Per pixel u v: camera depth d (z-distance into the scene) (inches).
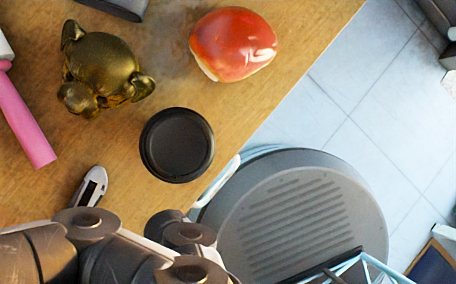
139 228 17.52
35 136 15.08
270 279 42.64
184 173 13.47
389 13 55.93
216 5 17.40
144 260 4.53
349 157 56.38
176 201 17.75
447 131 59.47
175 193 17.71
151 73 17.10
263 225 41.96
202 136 13.56
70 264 4.57
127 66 14.36
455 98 59.24
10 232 4.50
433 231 59.49
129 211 17.38
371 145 56.94
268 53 16.27
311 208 42.83
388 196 58.20
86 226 4.94
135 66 14.73
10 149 16.19
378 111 56.74
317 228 43.23
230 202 41.81
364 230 44.44
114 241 4.76
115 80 14.30
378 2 55.45
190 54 17.36
